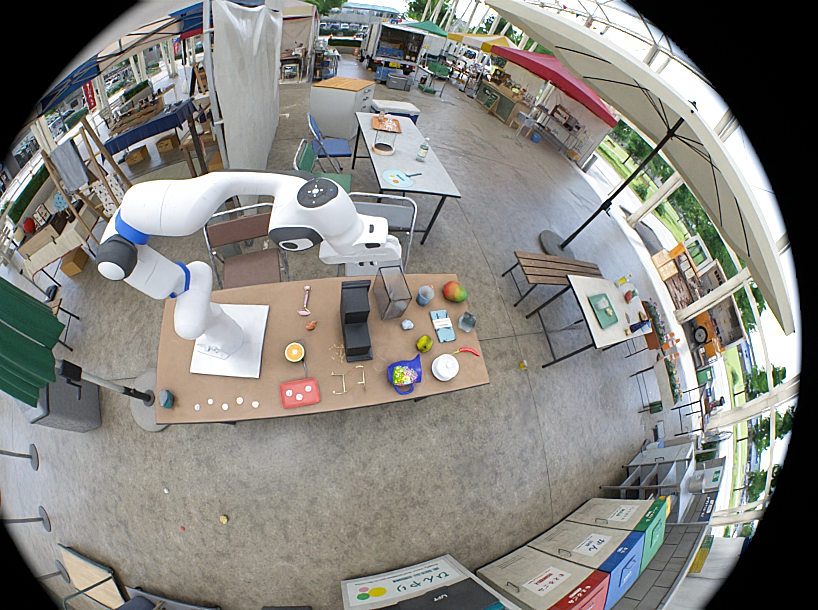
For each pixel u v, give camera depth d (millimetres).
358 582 1116
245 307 1010
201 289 624
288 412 914
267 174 413
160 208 290
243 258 1387
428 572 1132
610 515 1177
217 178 352
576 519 1412
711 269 3054
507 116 4606
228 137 1055
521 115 4206
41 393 555
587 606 521
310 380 968
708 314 3347
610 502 1355
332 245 500
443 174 1673
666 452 1490
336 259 624
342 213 406
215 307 747
